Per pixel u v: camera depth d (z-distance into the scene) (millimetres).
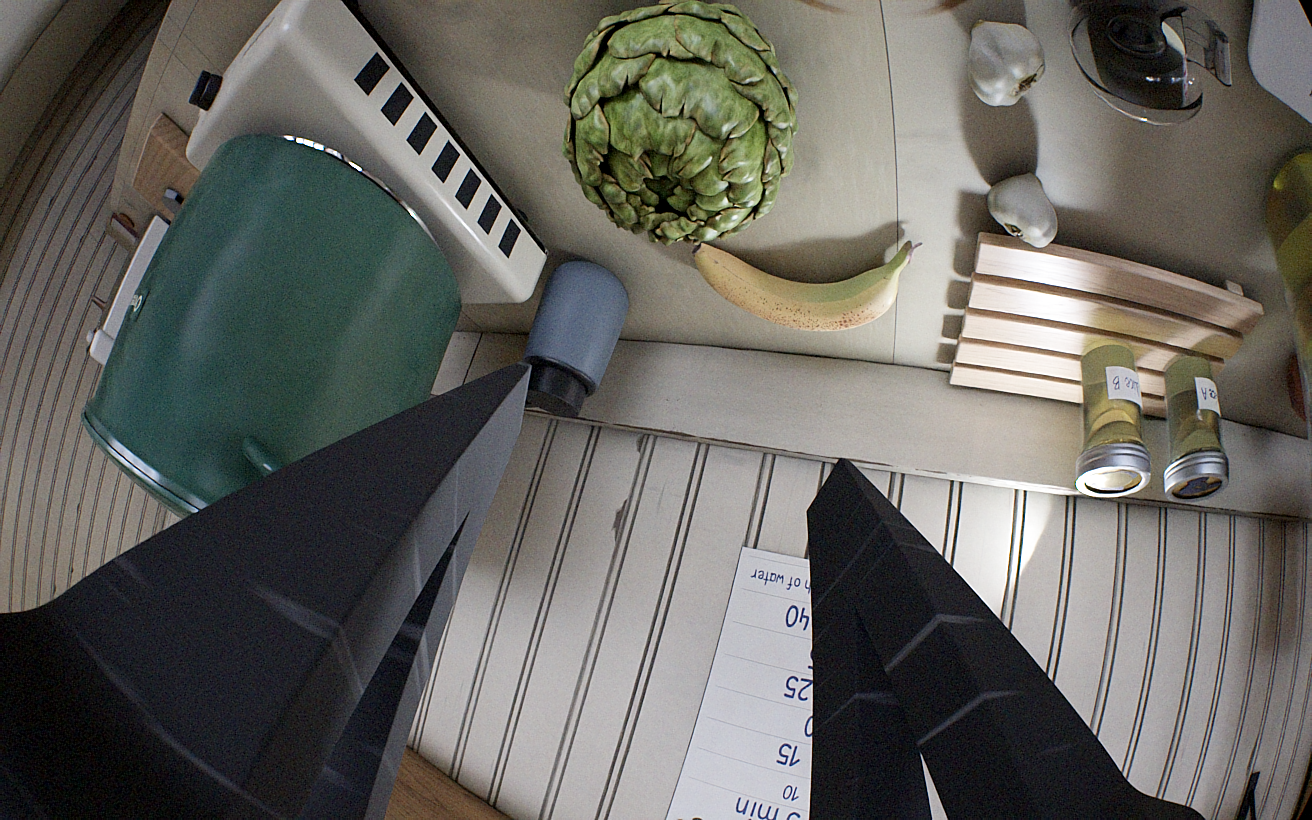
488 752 511
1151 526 314
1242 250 144
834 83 248
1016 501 402
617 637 513
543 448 641
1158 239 202
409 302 340
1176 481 228
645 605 516
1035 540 379
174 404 212
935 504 437
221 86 278
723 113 202
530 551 592
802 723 409
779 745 408
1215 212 147
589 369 467
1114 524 339
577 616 539
